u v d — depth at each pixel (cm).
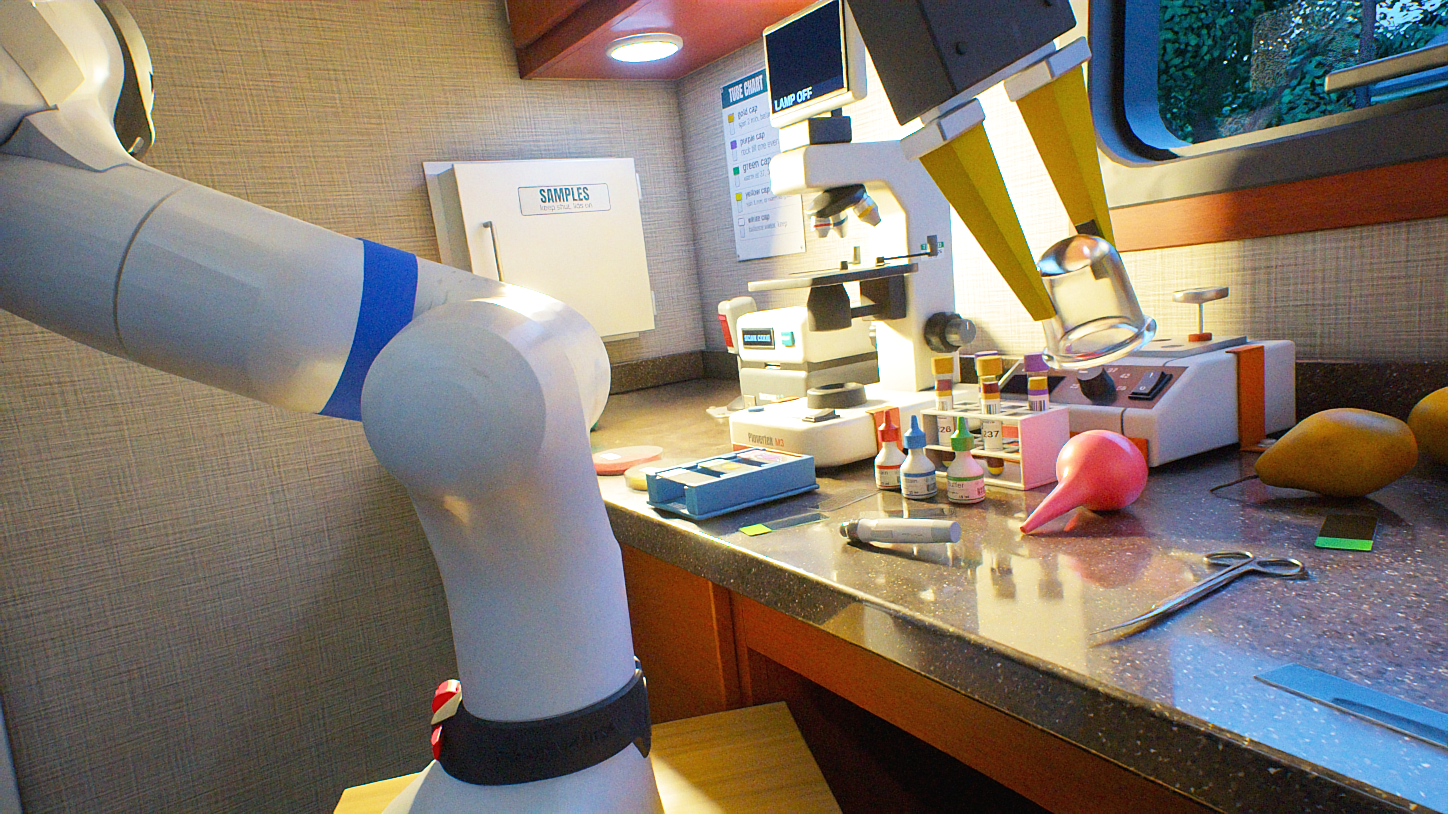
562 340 53.8
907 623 57.7
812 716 91.7
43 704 146.4
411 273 59.3
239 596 156.8
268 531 157.8
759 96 164.2
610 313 172.4
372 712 168.9
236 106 150.9
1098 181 50.9
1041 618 54.9
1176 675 47.1
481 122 169.1
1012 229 48.4
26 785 146.7
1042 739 58.0
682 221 190.8
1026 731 59.0
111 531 147.8
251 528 156.6
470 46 167.2
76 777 149.3
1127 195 109.0
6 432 141.2
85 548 146.6
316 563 161.8
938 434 90.0
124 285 53.5
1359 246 92.7
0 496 141.6
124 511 148.3
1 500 141.7
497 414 47.0
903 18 45.9
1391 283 91.3
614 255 171.8
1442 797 37.2
